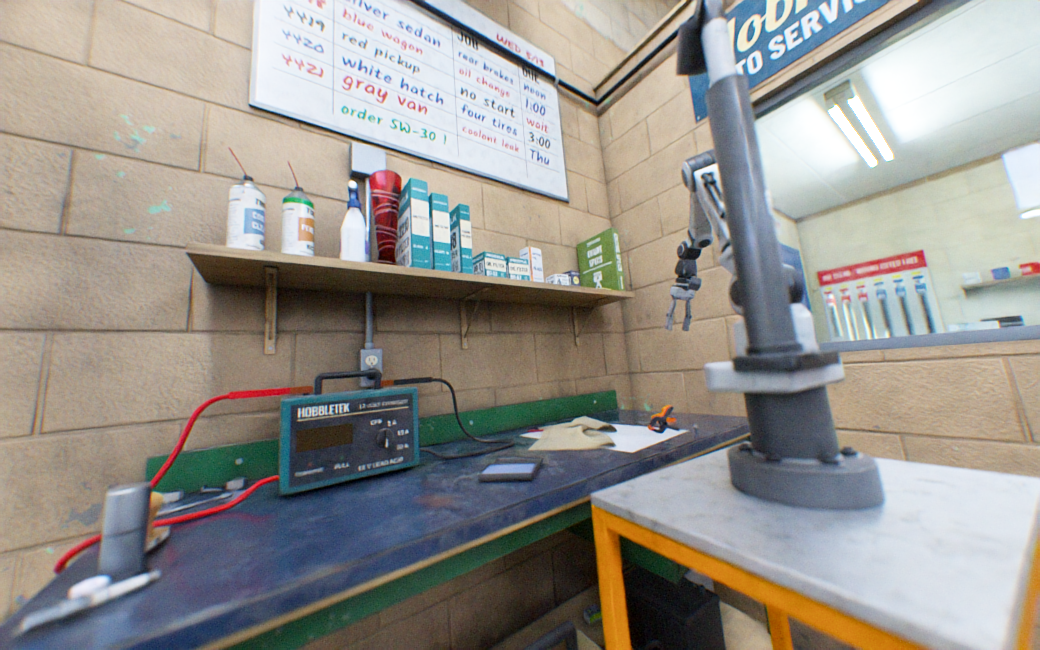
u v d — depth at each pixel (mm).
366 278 890
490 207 1370
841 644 1040
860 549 329
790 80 1190
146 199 796
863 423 1014
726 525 395
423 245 946
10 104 702
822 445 450
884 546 331
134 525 430
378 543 447
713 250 1380
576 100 1819
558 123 1681
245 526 537
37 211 699
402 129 1188
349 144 1091
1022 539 325
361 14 1171
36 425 657
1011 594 258
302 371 915
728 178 459
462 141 1328
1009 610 244
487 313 1280
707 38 496
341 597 400
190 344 798
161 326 775
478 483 660
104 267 740
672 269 1519
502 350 1291
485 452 905
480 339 1244
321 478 682
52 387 673
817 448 450
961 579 278
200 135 873
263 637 374
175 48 873
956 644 226
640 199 1665
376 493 647
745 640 1016
